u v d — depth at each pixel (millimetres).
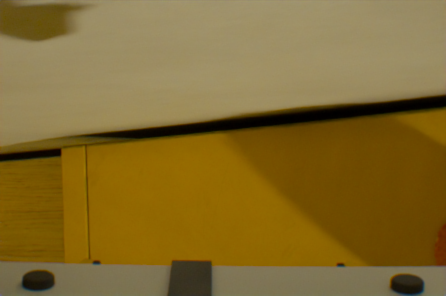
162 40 347
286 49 380
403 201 583
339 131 616
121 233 720
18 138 777
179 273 174
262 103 583
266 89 511
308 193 625
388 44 378
